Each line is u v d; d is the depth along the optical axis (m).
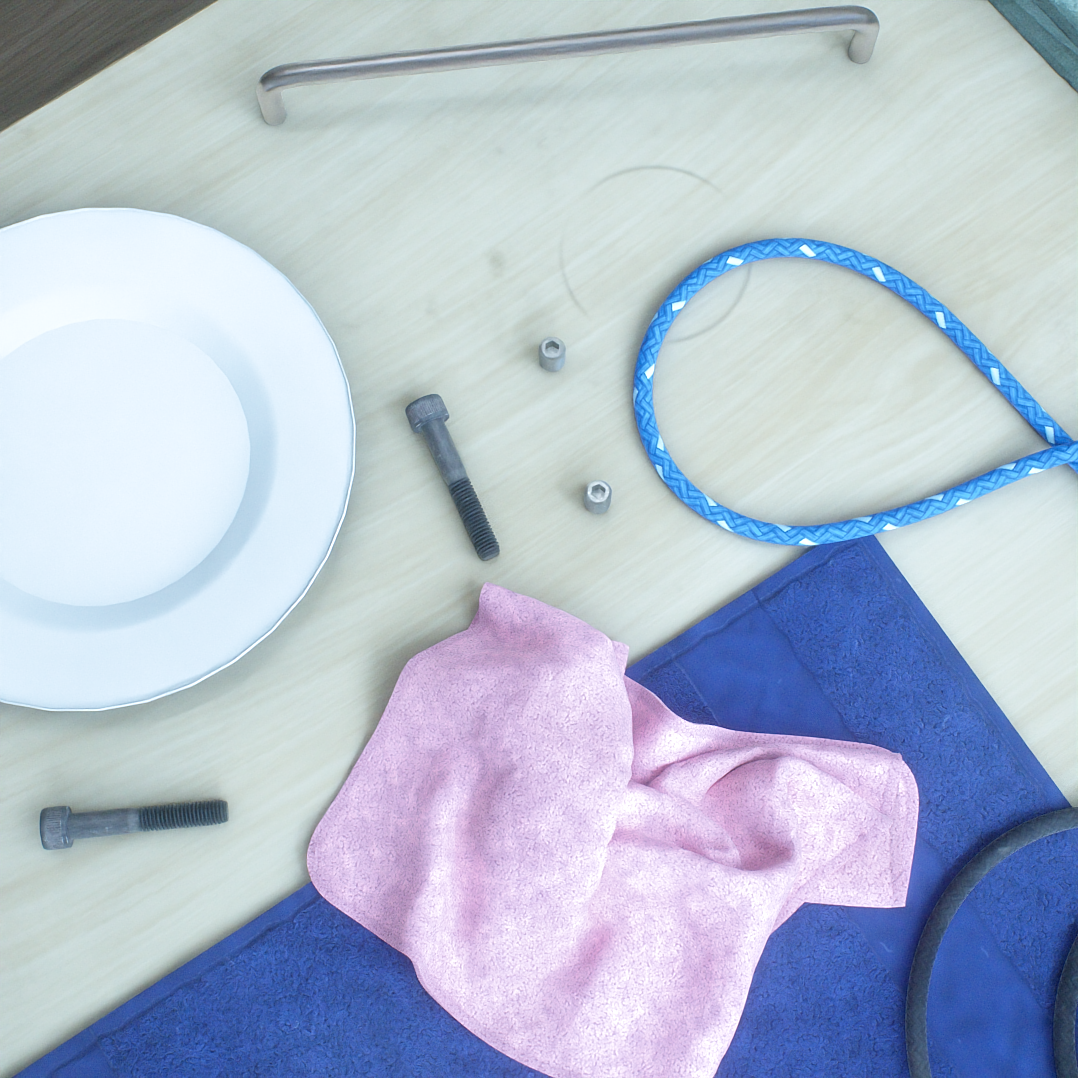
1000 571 0.730
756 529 0.725
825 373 0.753
